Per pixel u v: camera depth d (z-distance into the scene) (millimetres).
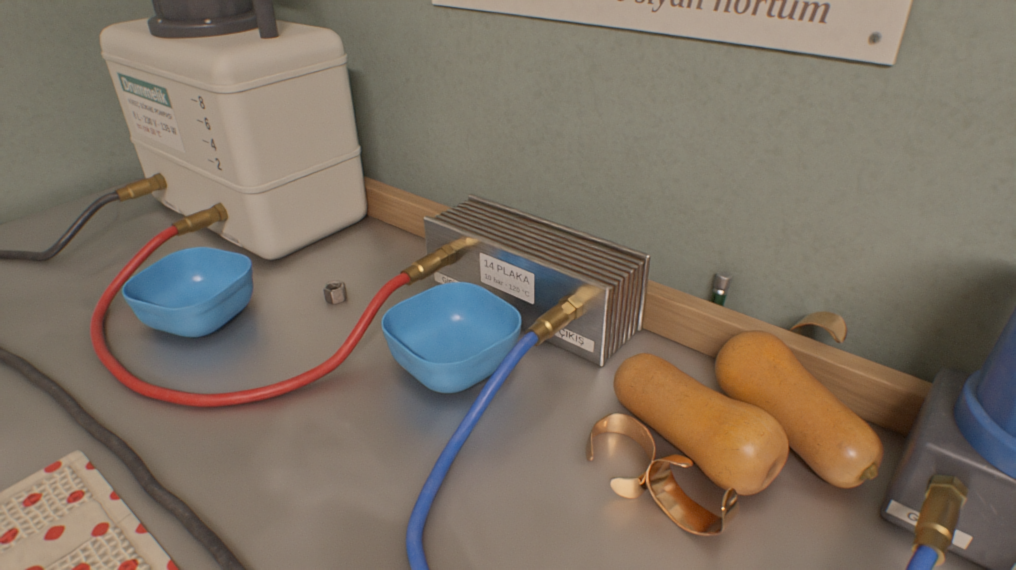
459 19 623
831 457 400
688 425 418
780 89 460
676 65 503
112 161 883
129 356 557
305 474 442
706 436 405
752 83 471
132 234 753
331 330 583
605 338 515
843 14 409
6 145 779
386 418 487
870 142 437
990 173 399
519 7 567
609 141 575
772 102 468
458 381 483
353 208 735
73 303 630
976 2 366
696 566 376
